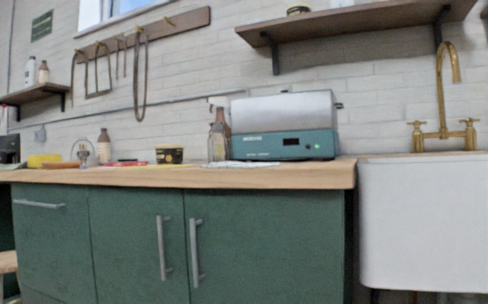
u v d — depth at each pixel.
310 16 0.942
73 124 1.730
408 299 0.988
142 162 0.966
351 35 1.076
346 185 0.498
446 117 0.944
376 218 0.540
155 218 0.690
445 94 0.944
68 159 1.751
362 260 0.562
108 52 1.529
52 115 1.830
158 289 0.691
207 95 1.314
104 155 1.437
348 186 0.497
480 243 0.462
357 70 1.070
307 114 0.828
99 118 1.626
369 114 1.055
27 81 1.745
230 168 0.619
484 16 0.861
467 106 0.914
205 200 0.633
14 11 2.117
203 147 1.339
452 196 0.483
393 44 1.014
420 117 0.981
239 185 0.579
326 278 0.529
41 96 1.817
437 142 0.957
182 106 1.386
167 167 0.709
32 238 0.929
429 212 0.500
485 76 0.887
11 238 1.523
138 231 0.713
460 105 0.924
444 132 0.890
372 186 0.543
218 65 1.309
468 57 0.909
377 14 0.900
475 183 0.467
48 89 1.656
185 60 1.381
